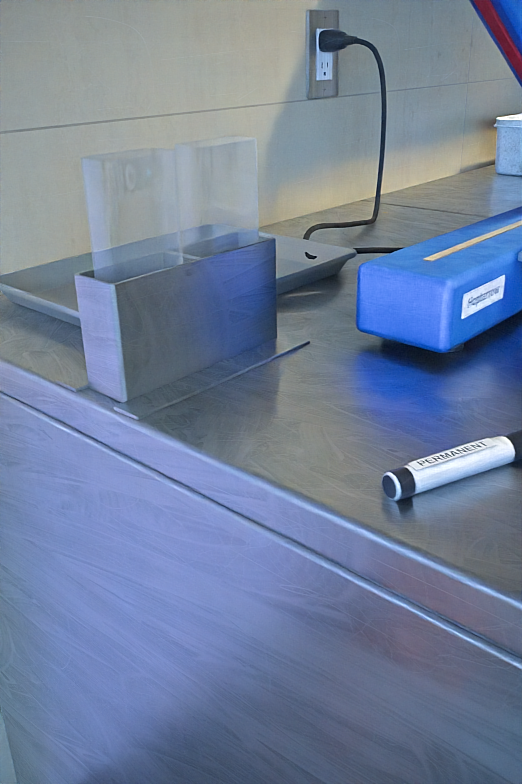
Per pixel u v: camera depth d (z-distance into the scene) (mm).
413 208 1154
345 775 482
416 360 605
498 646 363
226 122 975
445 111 1357
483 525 398
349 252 824
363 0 1111
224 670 543
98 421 552
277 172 1072
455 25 1308
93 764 787
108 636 660
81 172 836
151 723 657
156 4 851
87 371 564
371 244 956
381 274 604
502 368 586
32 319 722
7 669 880
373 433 494
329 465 458
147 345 545
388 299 606
